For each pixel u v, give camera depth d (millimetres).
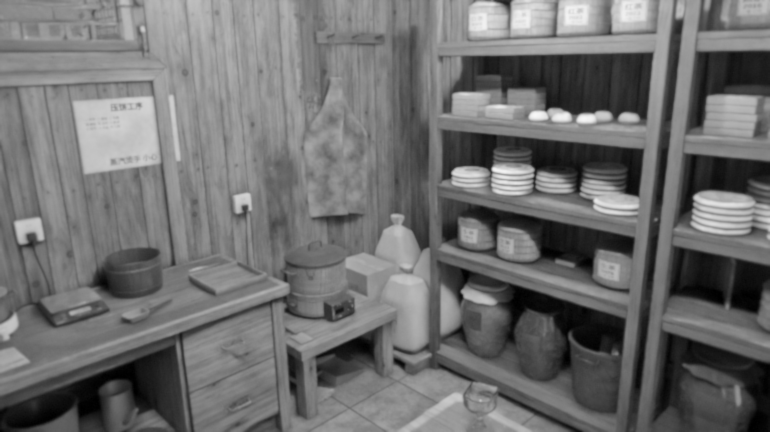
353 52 3256
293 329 2762
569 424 2530
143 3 2385
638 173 2530
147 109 2494
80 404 2520
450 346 3117
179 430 2332
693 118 2251
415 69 3351
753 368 2136
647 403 2236
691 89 1913
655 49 1955
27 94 2170
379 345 2991
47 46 2168
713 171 2254
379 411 2737
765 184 1987
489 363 2937
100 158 2394
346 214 3260
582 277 2502
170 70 2536
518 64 2855
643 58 2418
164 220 2641
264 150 2955
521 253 2651
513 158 2725
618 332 2647
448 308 3175
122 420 2364
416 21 3272
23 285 2277
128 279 2286
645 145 2044
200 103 2664
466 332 3006
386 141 3569
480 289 2892
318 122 3124
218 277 2505
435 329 3022
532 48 2294
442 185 2798
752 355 1933
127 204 2509
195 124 2664
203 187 2750
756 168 2199
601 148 2630
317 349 2614
